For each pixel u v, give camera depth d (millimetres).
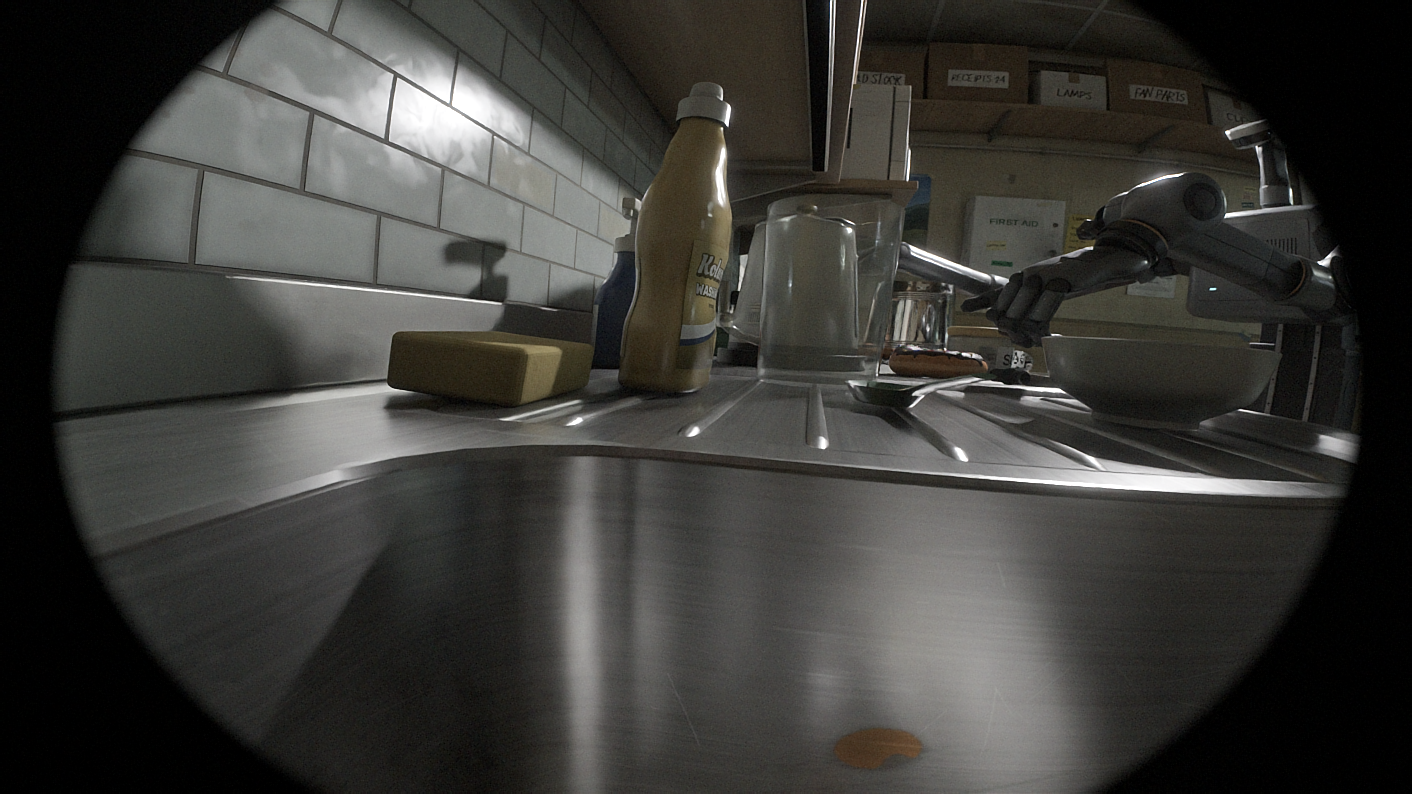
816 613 136
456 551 129
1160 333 2217
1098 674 124
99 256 148
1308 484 130
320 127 230
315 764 87
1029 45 2133
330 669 97
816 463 138
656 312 296
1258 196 2046
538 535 140
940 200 2317
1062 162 2200
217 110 178
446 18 291
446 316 325
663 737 145
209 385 187
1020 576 127
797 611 137
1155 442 232
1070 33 1968
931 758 132
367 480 109
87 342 140
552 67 423
